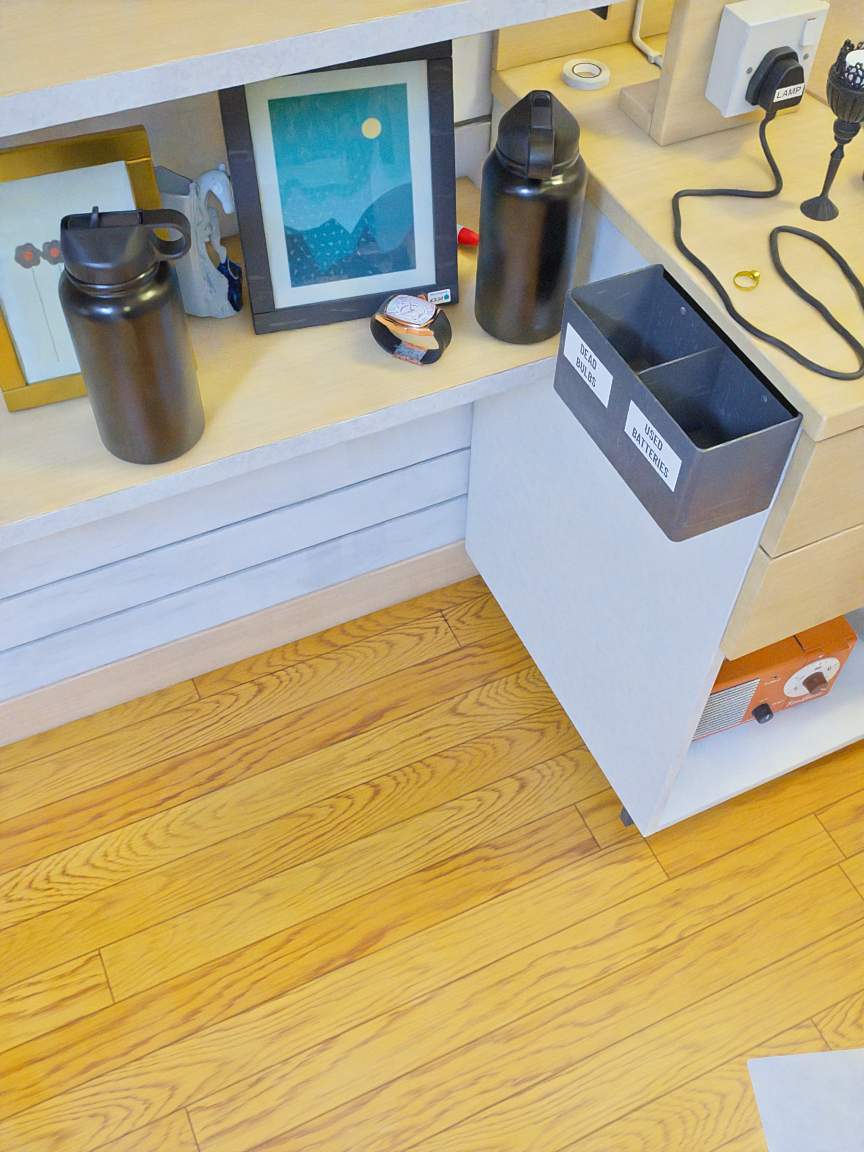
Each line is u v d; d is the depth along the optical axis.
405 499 1.628
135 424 0.931
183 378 0.926
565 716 1.686
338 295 1.077
